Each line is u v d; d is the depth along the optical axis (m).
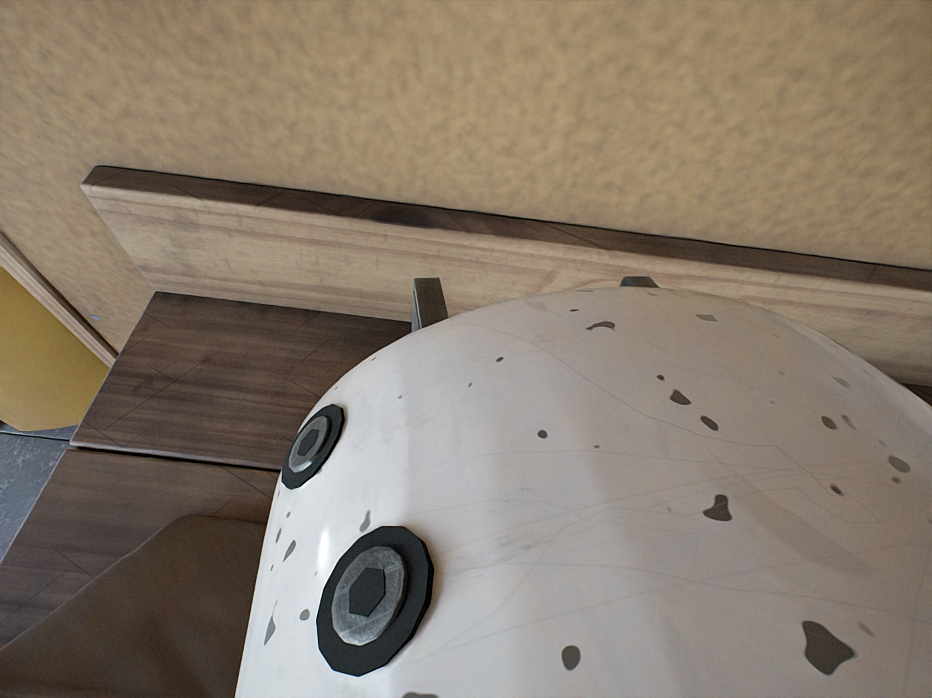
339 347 0.320
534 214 0.268
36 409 1.110
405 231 0.263
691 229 0.267
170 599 0.231
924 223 0.249
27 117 0.246
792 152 0.223
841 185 0.235
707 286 0.276
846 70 0.192
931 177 0.227
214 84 0.222
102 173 0.263
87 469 0.265
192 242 0.286
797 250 0.272
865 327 0.293
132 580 0.230
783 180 0.236
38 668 0.210
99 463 0.267
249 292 0.322
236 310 0.329
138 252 0.298
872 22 0.178
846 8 0.175
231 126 0.240
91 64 0.220
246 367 0.306
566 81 0.206
